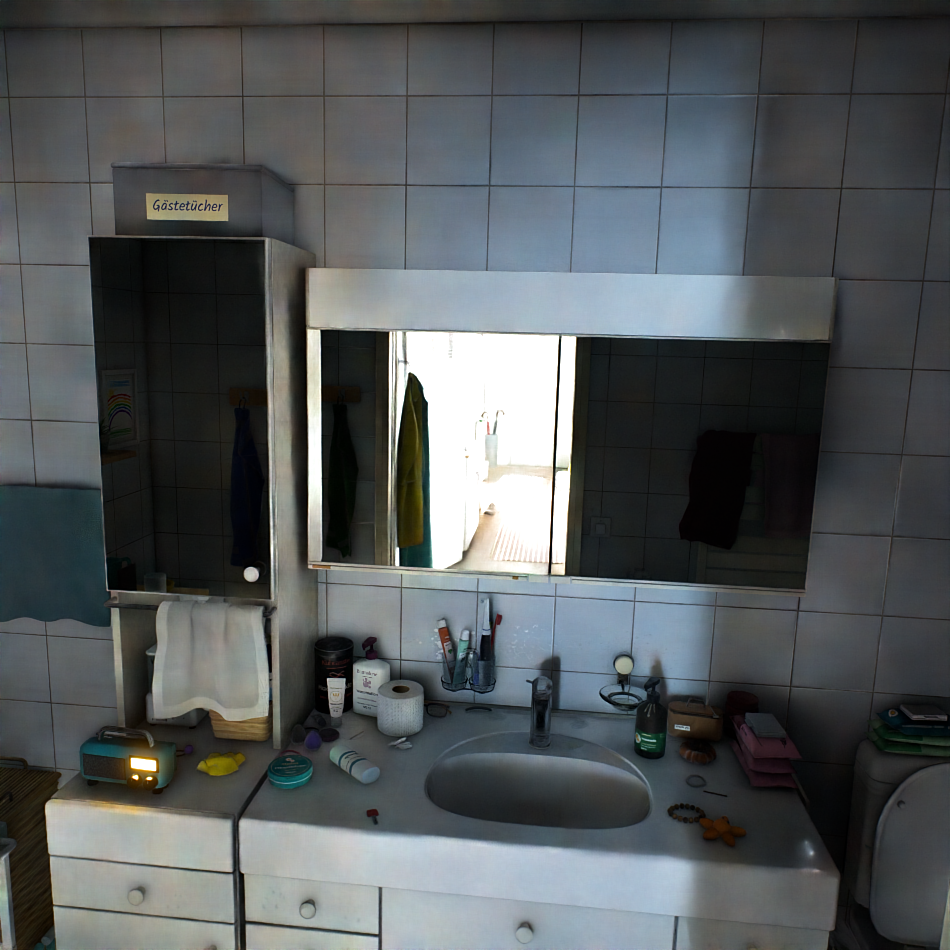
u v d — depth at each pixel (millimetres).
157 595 1984
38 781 2115
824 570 1921
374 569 1893
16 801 2021
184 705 1746
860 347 1826
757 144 1776
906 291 1795
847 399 1848
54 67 1914
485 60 1807
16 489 2008
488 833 1535
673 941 1541
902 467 1861
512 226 1863
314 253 1923
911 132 1739
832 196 1778
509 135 1829
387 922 1575
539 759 1847
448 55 1814
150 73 1892
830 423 1861
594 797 1817
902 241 1778
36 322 2028
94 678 2184
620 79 1784
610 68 1782
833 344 1831
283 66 1857
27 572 2036
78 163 1947
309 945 1603
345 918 1583
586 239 1850
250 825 1554
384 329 1816
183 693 1739
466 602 2032
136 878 1602
